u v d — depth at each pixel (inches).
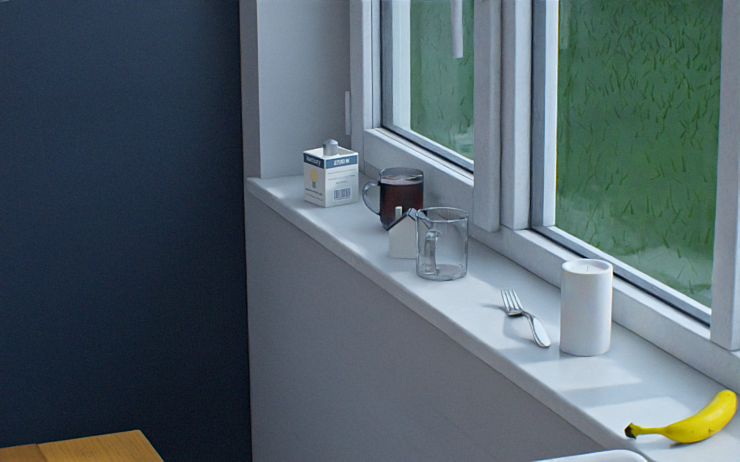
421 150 120.57
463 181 112.38
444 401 102.45
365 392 114.36
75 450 105.76
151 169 130.25
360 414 115.68
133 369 133.69
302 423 127.03
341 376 118.24
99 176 128.84
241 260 134.84
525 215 108.38
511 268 107.58
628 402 85.95
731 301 86.20
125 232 130.71
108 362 132.77
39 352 130.45
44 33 124.55
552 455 90.12
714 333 87.96
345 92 128.60
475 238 113.52
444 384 102.18
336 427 120.34
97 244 130.10
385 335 109.95
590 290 91.34
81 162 128.05
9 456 104.77
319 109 129.82
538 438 91.43
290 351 127.66
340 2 128.31
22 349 129.88
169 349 134.41
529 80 106.14
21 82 124.81
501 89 107.51
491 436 96.88
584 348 92.22
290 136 129.49
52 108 126.18
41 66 125.08
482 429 97.90
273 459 134.55
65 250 129.26
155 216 131.30
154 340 133.76
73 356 131.57
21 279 128.51
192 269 133.49
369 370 113.23
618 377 89.31
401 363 108.00
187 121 130.38
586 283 91.24
